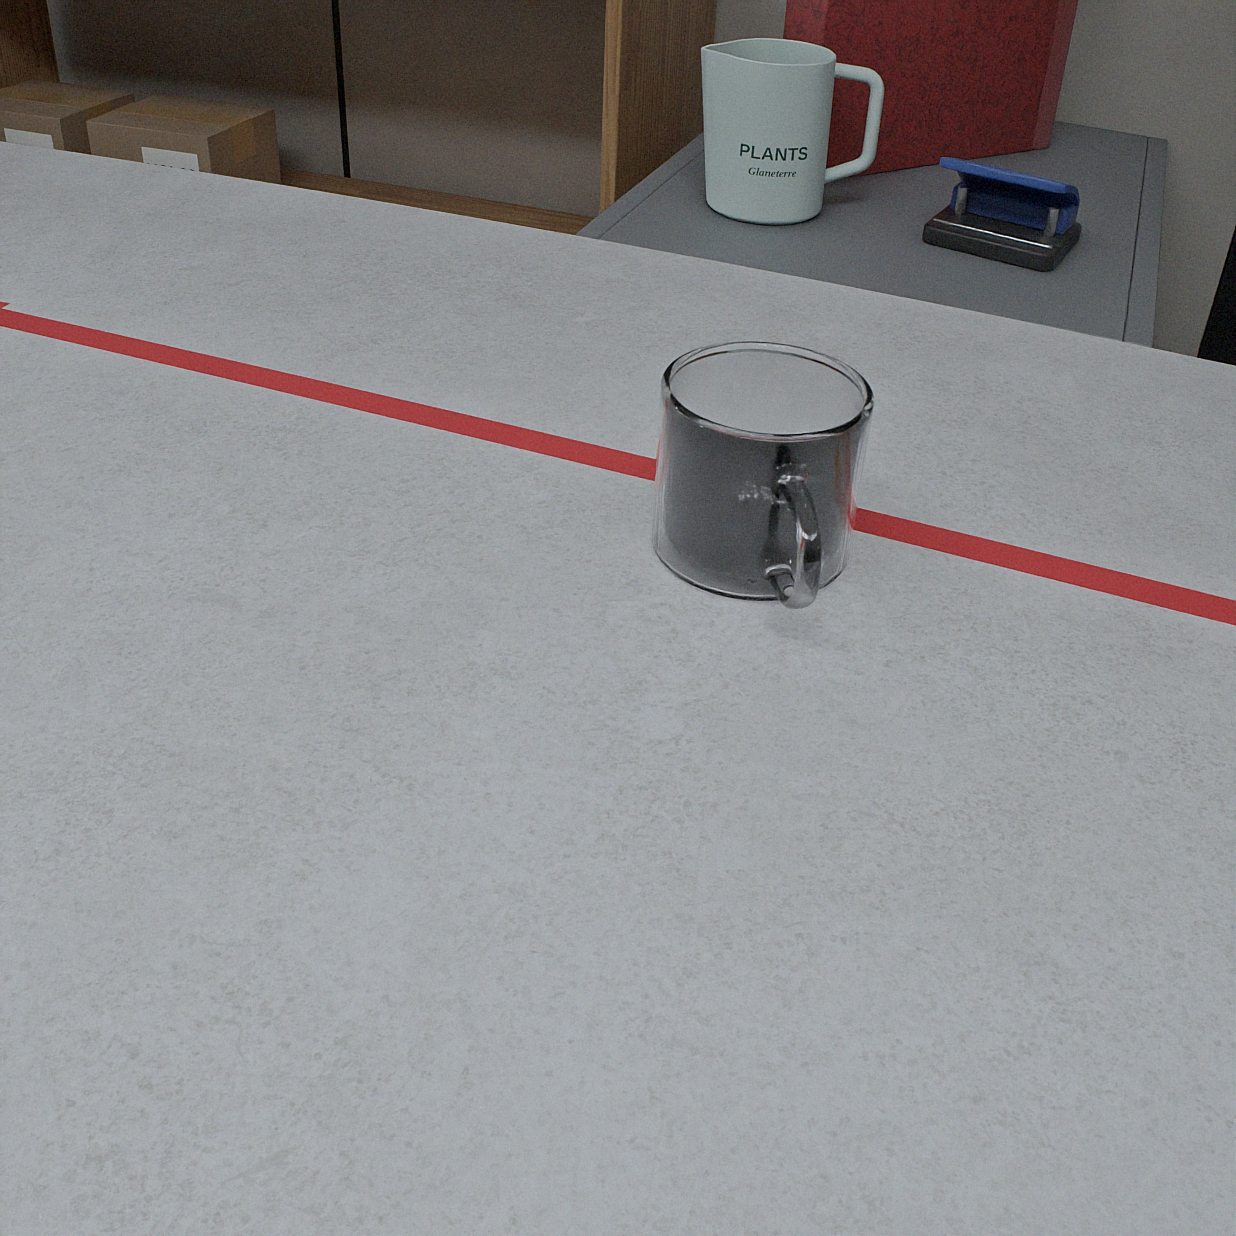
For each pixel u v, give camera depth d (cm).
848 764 42.4
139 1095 31.4
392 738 42.6
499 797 40.6
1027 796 41.4
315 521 53.2
